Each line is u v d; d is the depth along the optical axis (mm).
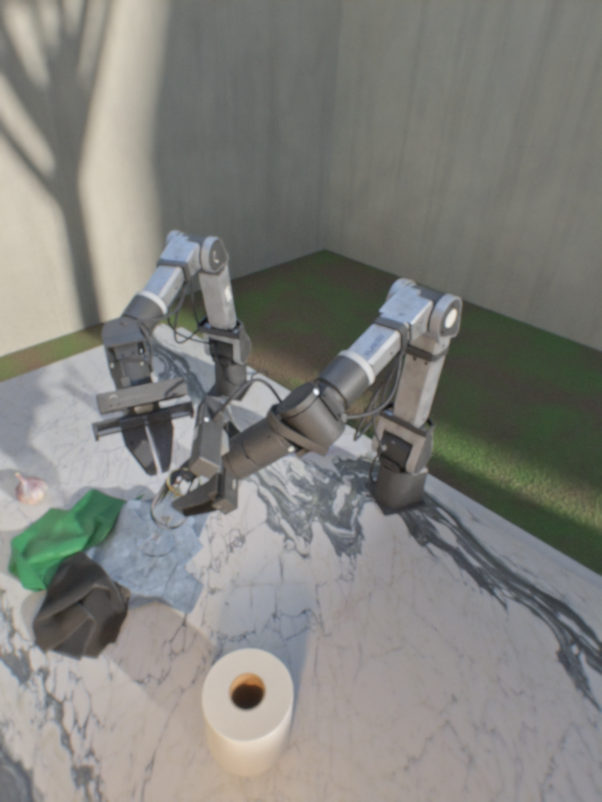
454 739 678
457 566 896
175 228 3397
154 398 747
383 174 3853
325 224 4415
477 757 662
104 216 3027
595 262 3086
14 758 642
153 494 1004
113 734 667
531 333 3415
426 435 882
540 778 646
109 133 2846
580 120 2860
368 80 3643
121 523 884
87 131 2762
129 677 725
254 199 3757
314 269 4159
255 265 4045
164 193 3233
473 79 3161
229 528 944
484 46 3048
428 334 808
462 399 2774
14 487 1005
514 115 3081
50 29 2453
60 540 891
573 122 2887
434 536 947
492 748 671
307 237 4326
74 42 2544
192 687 718
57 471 1044
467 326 3460
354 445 1143
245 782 631
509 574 887
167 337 1497
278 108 3563
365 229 4163
